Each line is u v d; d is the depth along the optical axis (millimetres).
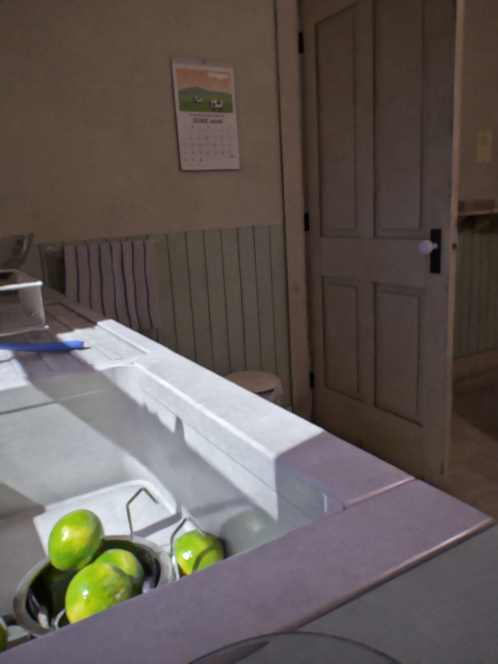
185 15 2124
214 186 2314
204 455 639
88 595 499
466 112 3010
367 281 2276
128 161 2110
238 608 306
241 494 567
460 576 321
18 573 660
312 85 2368
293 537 368
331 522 383
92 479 835
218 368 2483
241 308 2490
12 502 779
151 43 2077
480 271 3313
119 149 2085
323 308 2586
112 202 2106
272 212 2483
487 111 3094
